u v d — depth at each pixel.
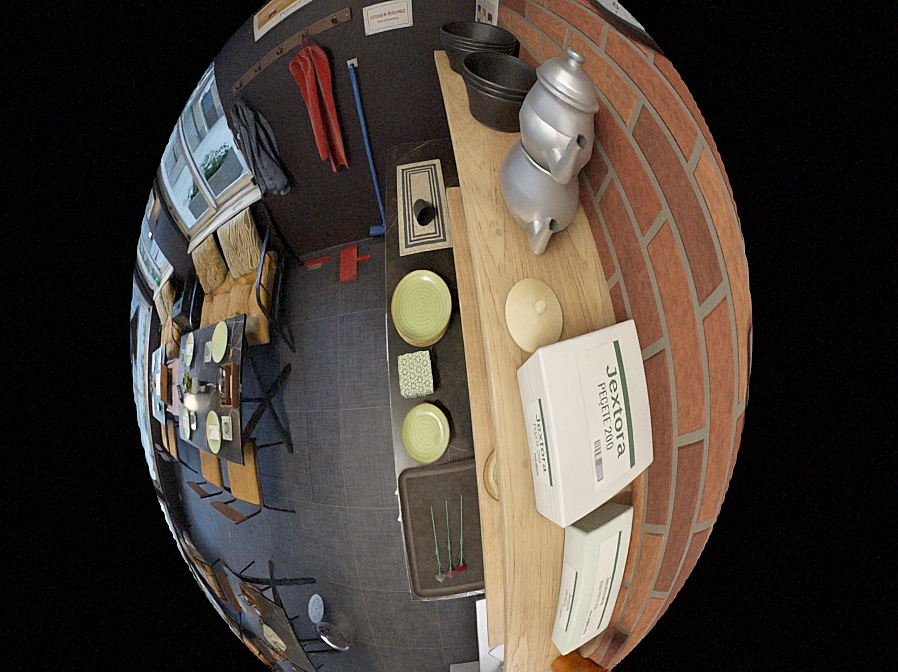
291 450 1.717
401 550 1.580
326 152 1.196
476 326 0.622
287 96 0.866
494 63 0.437
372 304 2.048
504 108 0.400
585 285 0.374
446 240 1.140
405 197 1.206
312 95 0.873
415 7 0.646
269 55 0.542
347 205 1.755
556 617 0.232
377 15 0.643
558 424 0.237
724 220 0.062
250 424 1.232
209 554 1.181
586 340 0.258
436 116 1.265
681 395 0.190
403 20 0.704
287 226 1.748
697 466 0.128
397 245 1.141
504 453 0.316
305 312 2.041
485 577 0.474
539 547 0.279
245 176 1.263
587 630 0.166
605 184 0.328
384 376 1.908
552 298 0.354
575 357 0.253
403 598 1.461
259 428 1.780
